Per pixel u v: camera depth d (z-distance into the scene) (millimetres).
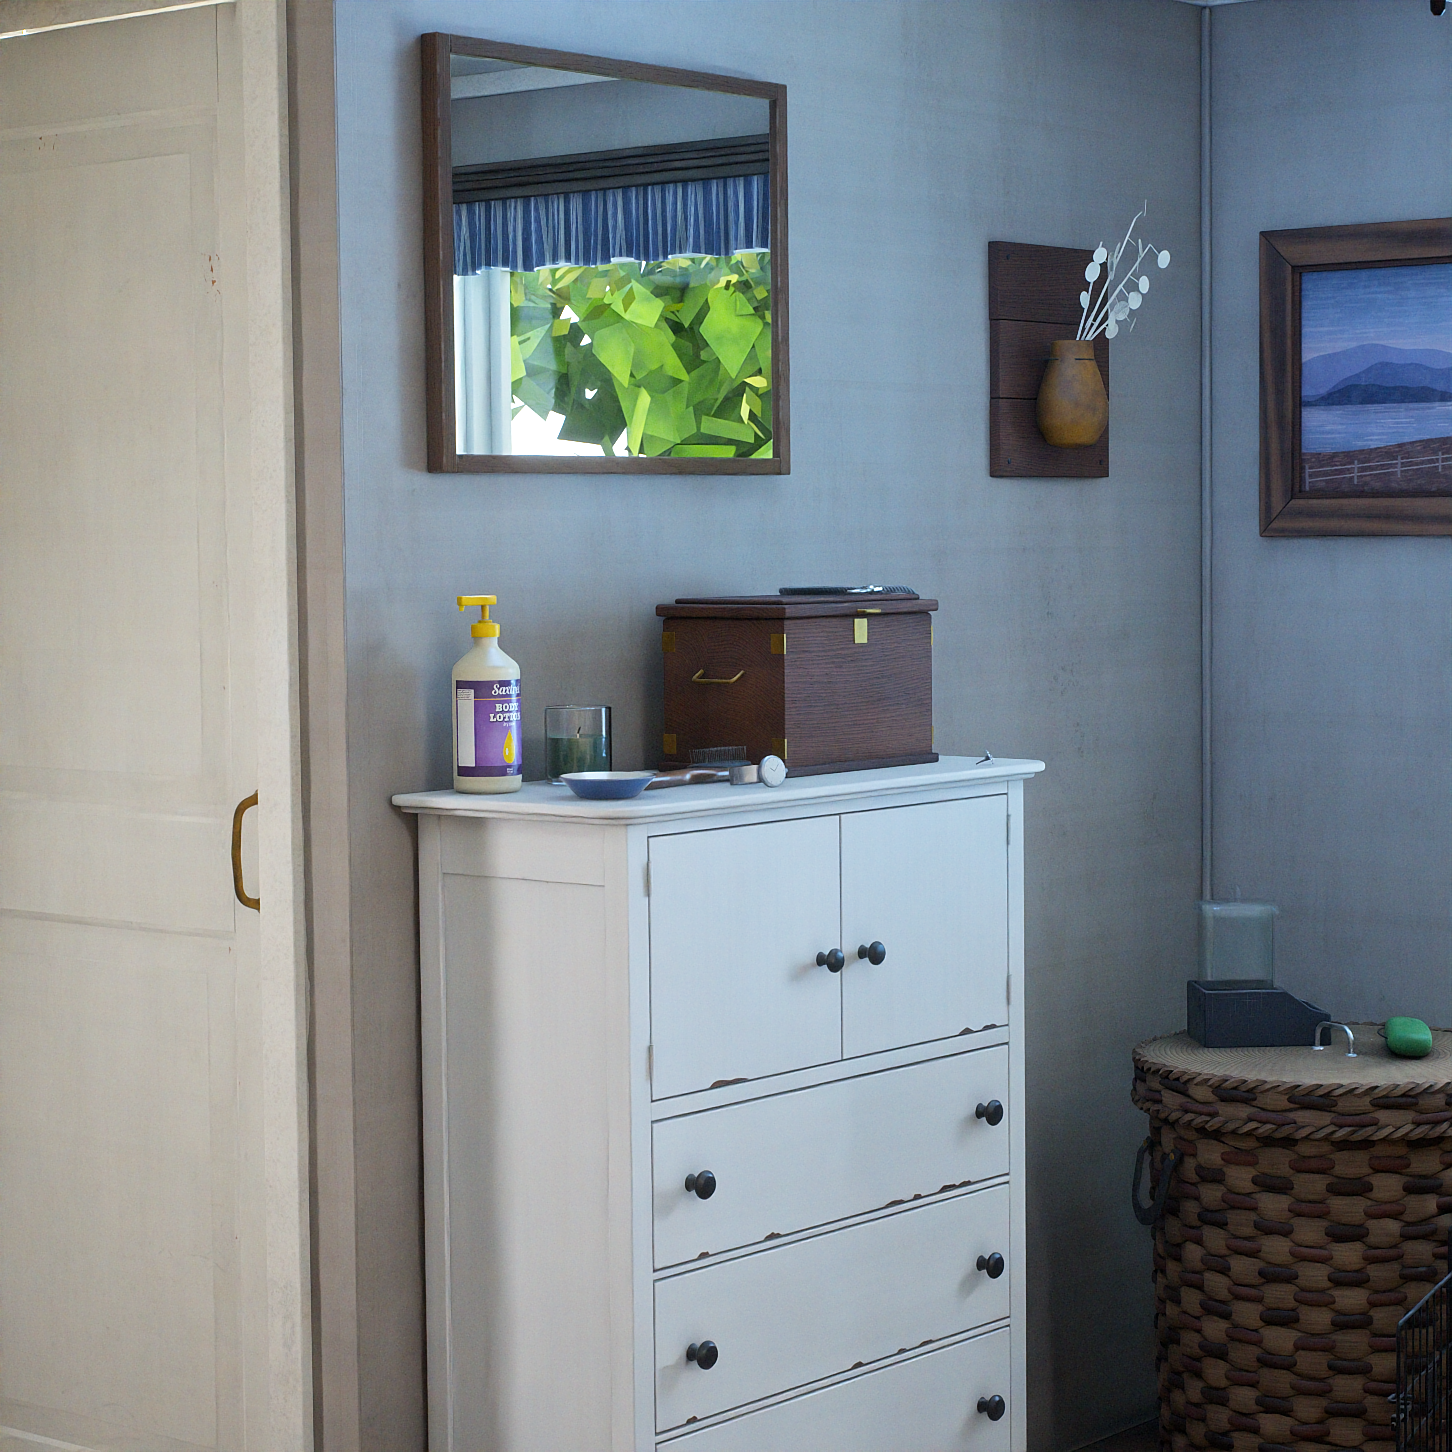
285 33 3734
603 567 4064
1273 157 5027
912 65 4518
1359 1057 4499
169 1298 4066
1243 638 5108
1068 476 4810
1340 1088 4280
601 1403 3692
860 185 4437
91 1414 4174
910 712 4157
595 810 3587
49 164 4092
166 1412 4082
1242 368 5082
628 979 3623
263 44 3738
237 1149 3982
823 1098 3897
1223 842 5151
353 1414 3787
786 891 3830
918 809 4024
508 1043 3751
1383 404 4921
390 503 3780
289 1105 3809
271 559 3777
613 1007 3638
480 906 3767
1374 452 4935
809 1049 3873
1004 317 4672
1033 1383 4849
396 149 3769
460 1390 3831
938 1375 4095
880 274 4477
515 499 3939
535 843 3702
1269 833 5098
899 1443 4036
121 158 4006
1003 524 4719
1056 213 4797
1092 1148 4950
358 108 3721
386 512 3775
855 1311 3959
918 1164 4048
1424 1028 4510
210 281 3924
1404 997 4967
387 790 3791
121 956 4091
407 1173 3836
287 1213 3822
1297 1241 4333
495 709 3766
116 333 4028
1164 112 5011
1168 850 5087
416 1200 3849
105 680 4077
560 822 3676
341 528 3718
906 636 4145
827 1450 3925
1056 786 4845
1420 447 4886
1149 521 5016
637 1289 3650
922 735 4178
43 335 4115
